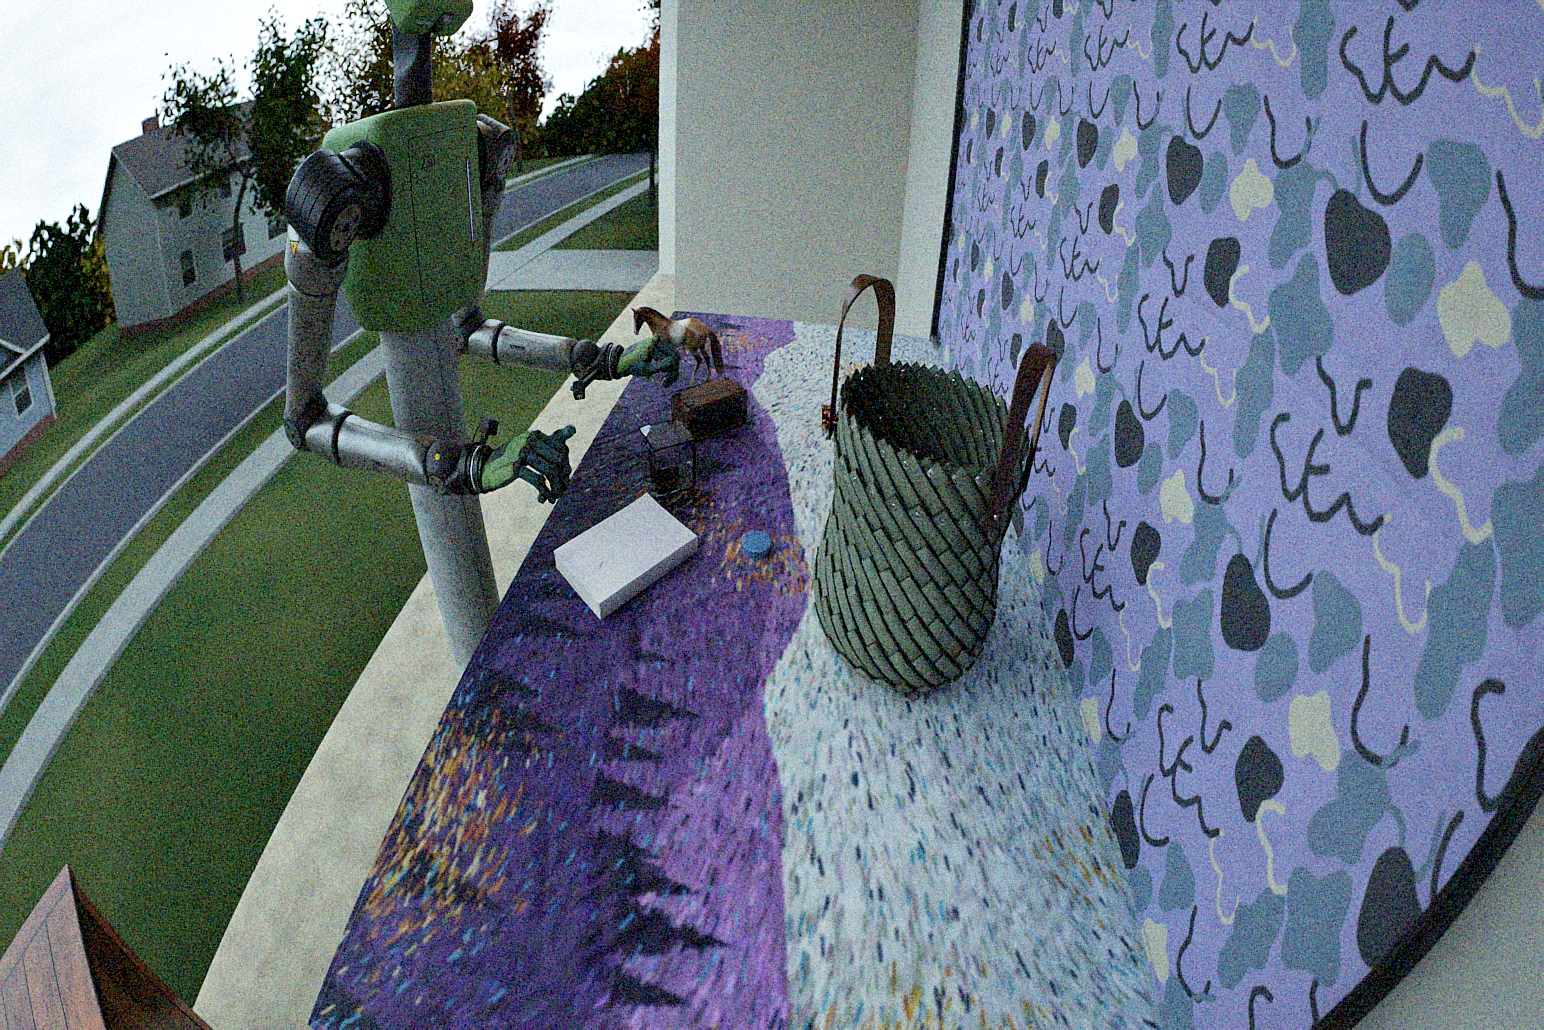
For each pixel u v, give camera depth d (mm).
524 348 1148
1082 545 702
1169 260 500
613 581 775
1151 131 512
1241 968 275
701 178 2552
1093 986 400
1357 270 230
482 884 463
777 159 2486
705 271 2745
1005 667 722
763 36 2247
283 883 986
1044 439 855
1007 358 1046
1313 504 289
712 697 672
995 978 423
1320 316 277
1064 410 783
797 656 730
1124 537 593
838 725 650
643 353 1098
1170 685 468
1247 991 259
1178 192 471
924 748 627
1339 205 241
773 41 2254
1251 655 350
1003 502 552
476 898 451
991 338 1148
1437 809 128
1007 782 588
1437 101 121
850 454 613
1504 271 91
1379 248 205
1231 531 394
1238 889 308
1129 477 589
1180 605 467
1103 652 617
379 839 1174
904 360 1533
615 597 761
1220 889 331
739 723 646
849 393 680
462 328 1136
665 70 4370
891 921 474
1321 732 253
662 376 1357
